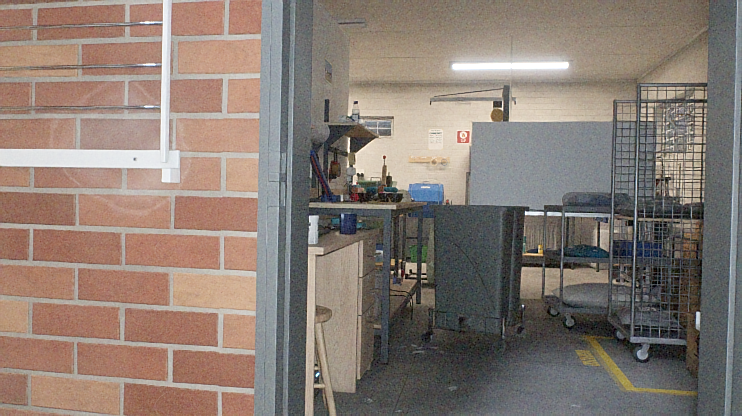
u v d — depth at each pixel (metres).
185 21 1.327
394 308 3.940
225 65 1.313
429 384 3.044
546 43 6.691
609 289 4.096
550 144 5.121
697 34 6.105
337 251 2.895
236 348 1.318
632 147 4.991
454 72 8.386
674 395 2.940
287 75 1.328
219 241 1.321
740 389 1.151
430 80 9.000
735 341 1.181
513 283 3.903
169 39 1.308
